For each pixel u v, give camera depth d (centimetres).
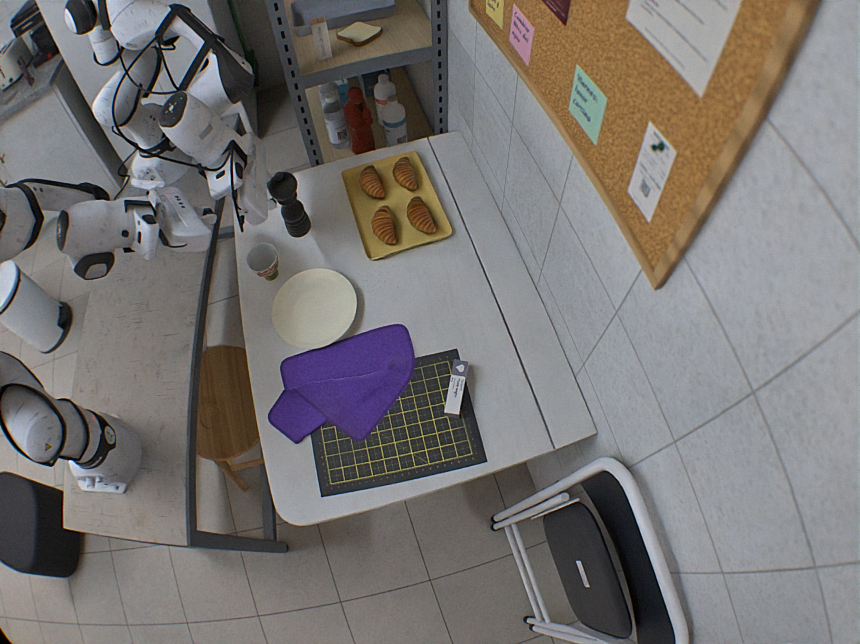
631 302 61.8
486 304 97.1
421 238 104.2
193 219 77.7
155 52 96.6
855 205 23.5
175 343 99.2
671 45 36.2
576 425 85.7
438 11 97.0
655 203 48.4
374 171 109.4
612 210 57.2
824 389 30.3
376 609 131.9
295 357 92.0
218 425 114.3
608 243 63.6
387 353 92.3
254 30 209.6
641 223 52.6
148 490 83.5
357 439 84.5
